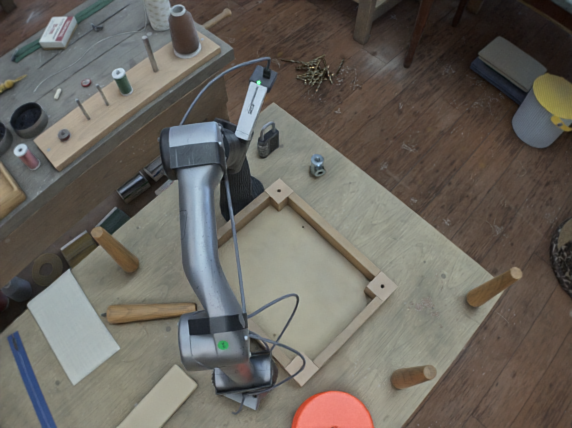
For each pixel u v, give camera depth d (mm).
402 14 2256
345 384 874
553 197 1769
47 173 788
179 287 961
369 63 2085
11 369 872
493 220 1719
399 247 1005
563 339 1505
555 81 1736
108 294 952
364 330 922
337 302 936
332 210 1045
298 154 1114
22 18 2278
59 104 862
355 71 2060
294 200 992
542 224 1713
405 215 1041
